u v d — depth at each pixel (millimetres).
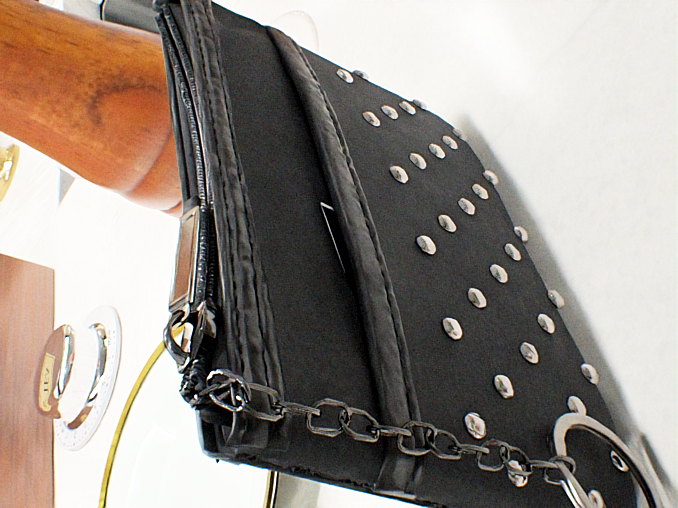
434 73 268
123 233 450
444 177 203
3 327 474
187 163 164
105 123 281
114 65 281
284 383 123
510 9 247
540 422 157
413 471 130
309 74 194
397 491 128
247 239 141
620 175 197
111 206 479
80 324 452
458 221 189
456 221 189
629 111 200
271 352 125
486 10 256
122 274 433
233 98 173
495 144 235
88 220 506
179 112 175
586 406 170
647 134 194
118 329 410
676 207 182
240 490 276
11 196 693
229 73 180
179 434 321
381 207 171
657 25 201
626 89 203
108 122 281
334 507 243
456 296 166
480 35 255
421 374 143
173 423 323
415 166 196
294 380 126
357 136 187
